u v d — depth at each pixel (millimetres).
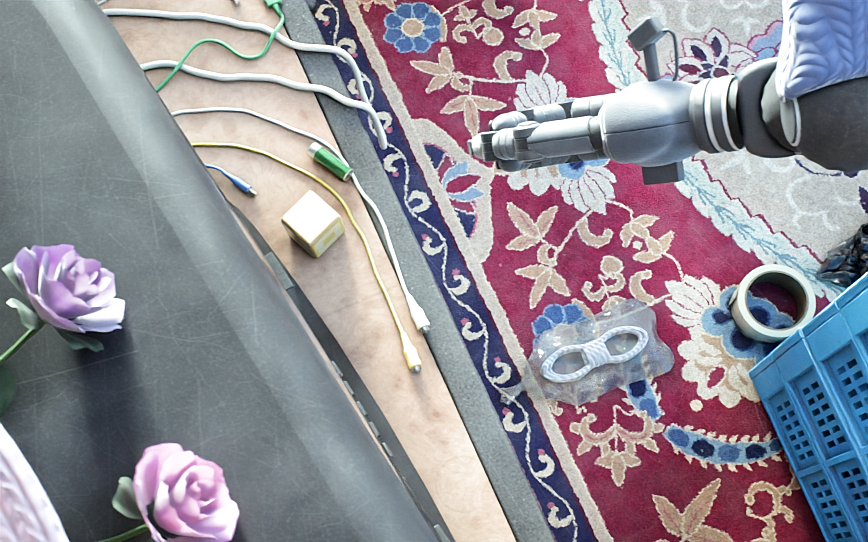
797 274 1460
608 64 1617
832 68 693
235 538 563
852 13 677
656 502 1430
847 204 1534
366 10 1665
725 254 1522
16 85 646
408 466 1003
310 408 583
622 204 1552
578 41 1630
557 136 893
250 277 614
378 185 1100
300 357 599
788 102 732
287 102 1132
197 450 577
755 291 1505
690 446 1449
